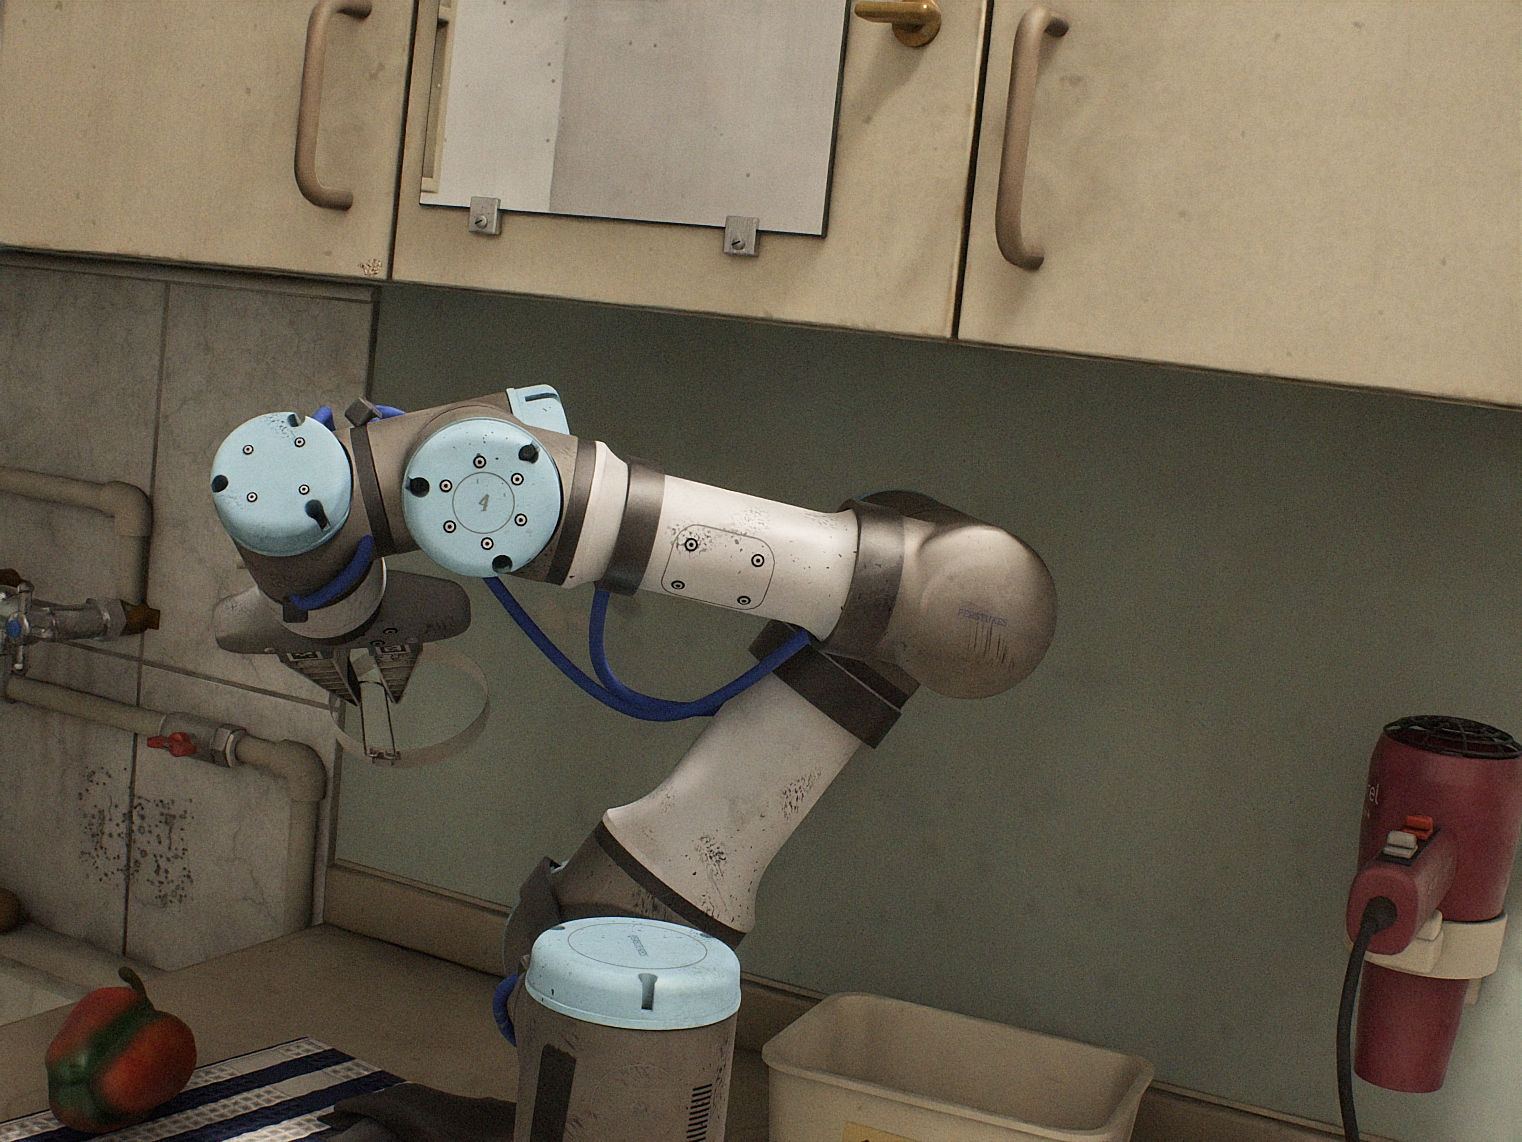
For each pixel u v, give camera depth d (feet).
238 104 3.348
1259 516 3.825
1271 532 3.816
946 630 2.758
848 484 4.228
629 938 2.803
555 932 2.793
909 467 4.161
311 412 4.856
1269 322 2.563
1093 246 2.668
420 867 4.810
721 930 3.074
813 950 4.325
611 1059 2.641
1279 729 3.828
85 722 5.279
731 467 4.356
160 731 5.005
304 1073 3.932
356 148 3.234
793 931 4.345
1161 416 3.905
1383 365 2.497
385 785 4.846
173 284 5.051
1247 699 3.854
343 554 2.994
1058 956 4.063
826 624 2.787
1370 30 2.479
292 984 4.454
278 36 3.300
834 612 2.768
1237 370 2.588
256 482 2.891
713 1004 2.687
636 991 2.634
